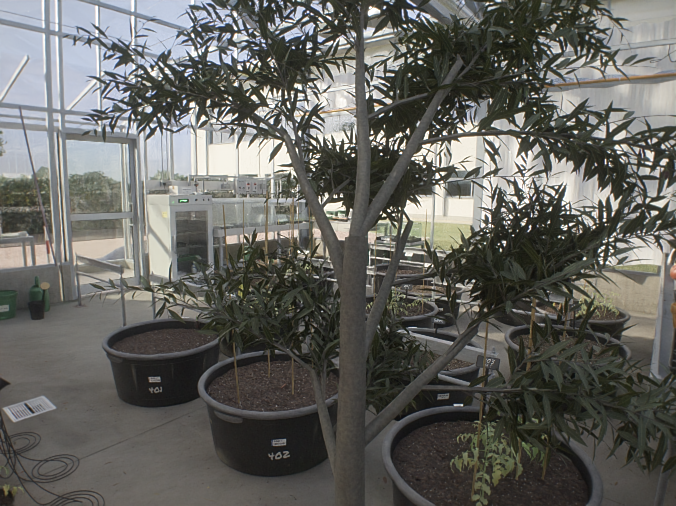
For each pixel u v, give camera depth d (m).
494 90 0.906
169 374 2.683
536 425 0.681
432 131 1.070
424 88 0.913
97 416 2.581
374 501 1.917
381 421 0.729
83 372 3.201
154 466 2.126
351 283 0.708
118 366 2.696
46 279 5.008
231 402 2.168
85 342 3.831
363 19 0.859
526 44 0.834
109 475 2.038
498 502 1.464
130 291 5.783
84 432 2.400
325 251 7.905
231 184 7.016
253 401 2.177
